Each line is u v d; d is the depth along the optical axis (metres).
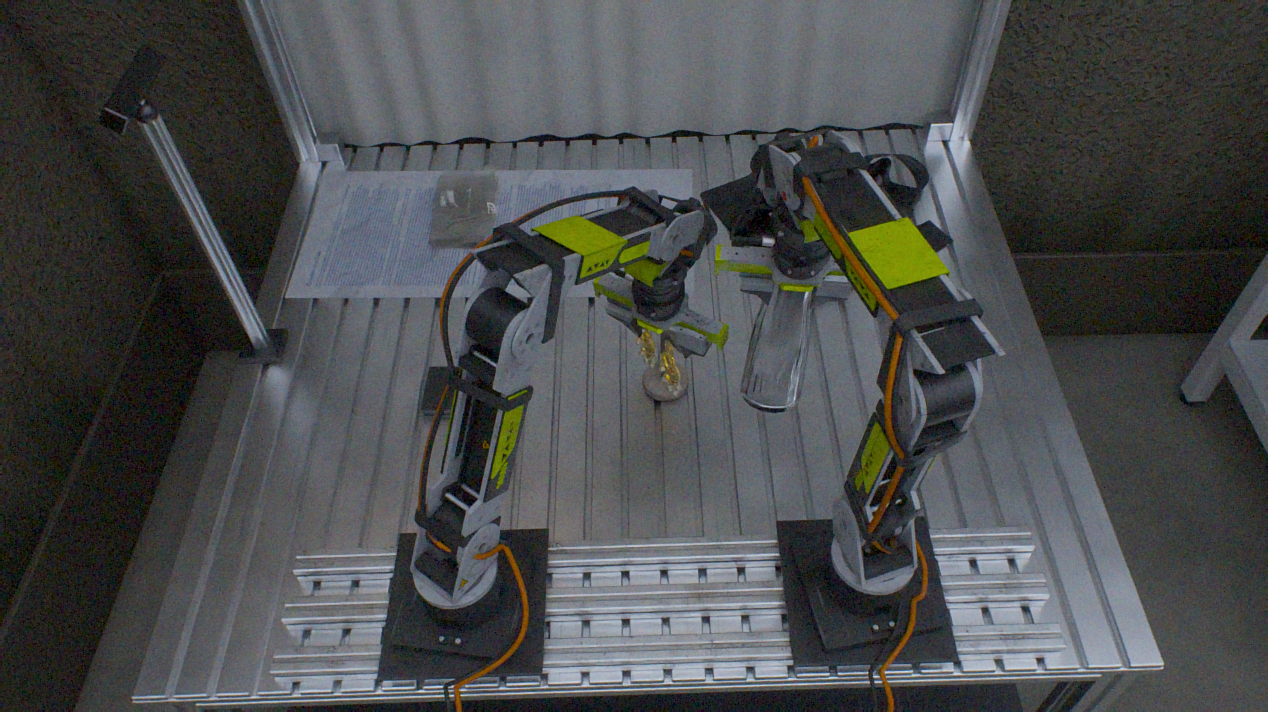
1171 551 1.994
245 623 1.191
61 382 1.836
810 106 1.734
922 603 1.133
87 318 1.922
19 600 1.689
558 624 1.181
